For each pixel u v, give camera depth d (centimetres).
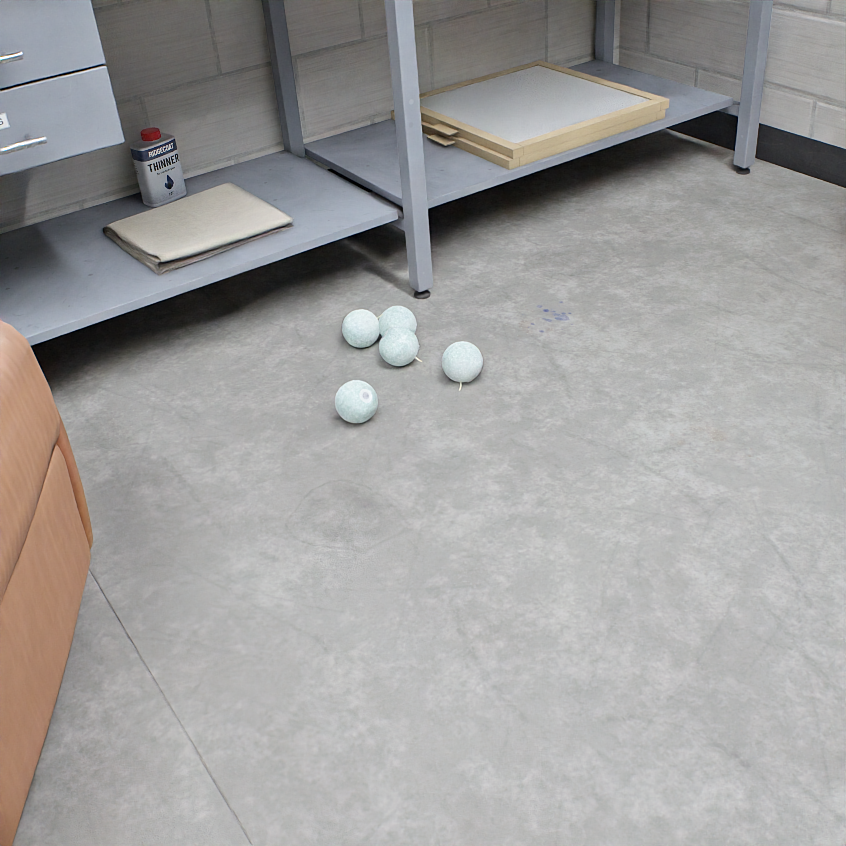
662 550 155.7
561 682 136.3
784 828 116.3
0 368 122.2
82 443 191.5
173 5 229.3
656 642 140.7
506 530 162.2
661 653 139.1
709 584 149.0
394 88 202.3
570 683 136.0
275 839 120.2
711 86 285.0
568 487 169.9
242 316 227.9
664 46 293.9
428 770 126.5
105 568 162.0
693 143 293.6
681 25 285.7
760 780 121.7
